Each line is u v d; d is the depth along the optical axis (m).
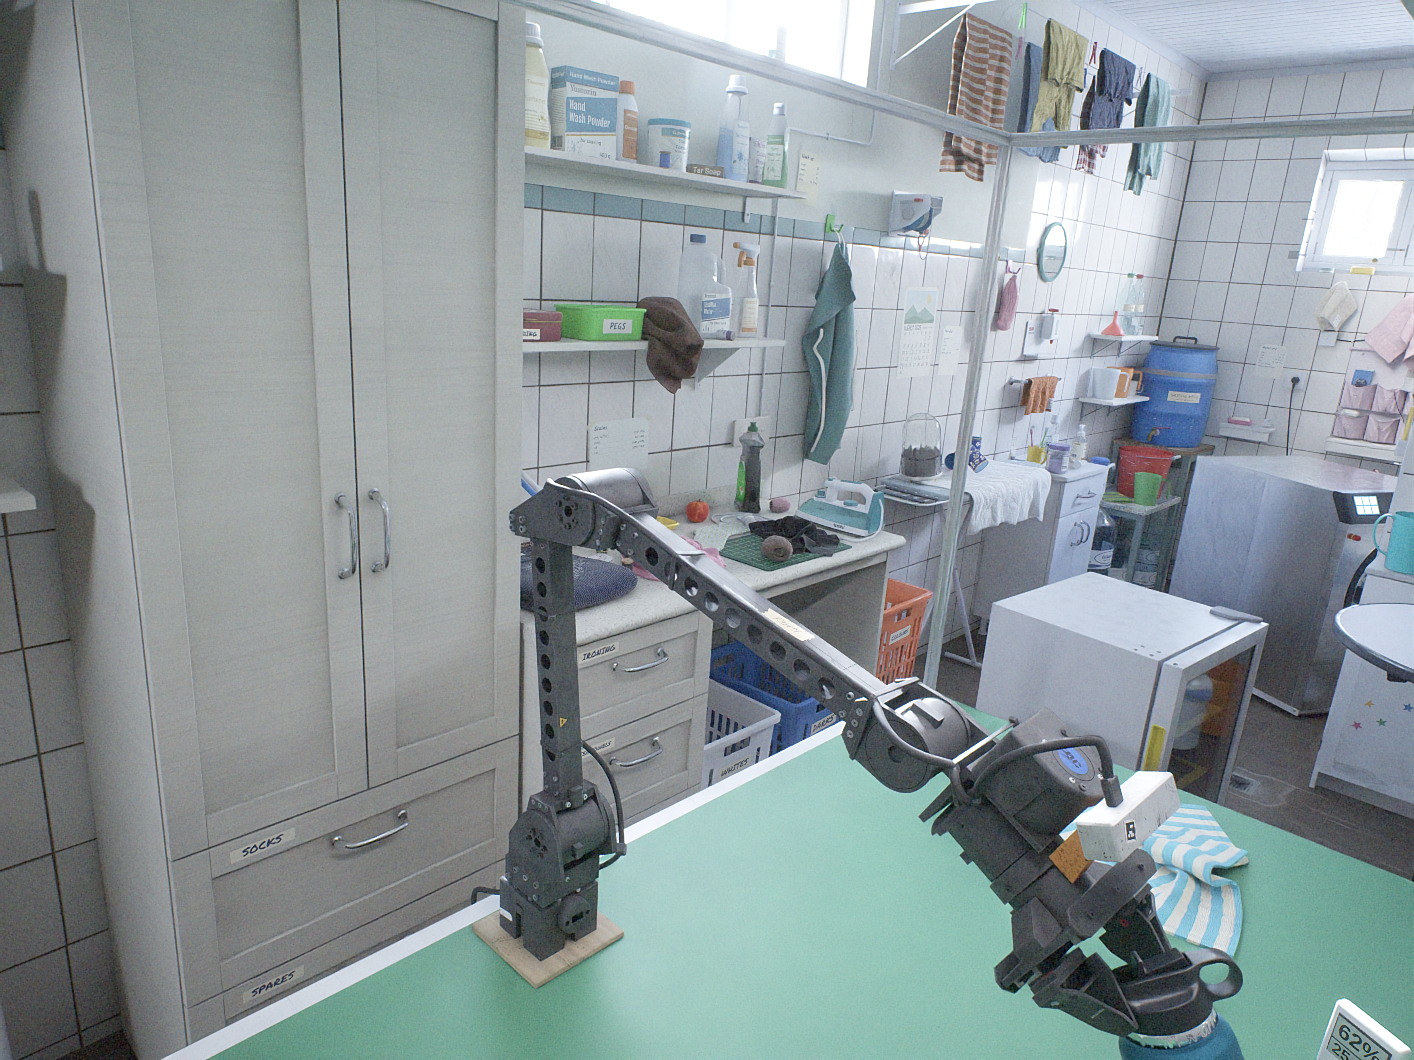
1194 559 4.189
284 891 1.624
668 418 2.654
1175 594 4.295
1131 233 4.730
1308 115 4.685
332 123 1.371
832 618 2.878
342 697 1.607
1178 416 4.962
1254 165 4.878
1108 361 4.911
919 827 1.412
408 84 1.447
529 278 2.209
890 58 2.991
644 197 2.402
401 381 1.556
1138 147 3.738
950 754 0.709
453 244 1.565
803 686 0.775
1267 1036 1.054
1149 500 4.678
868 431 3.415
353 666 1.608
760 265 2.781
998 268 3.826
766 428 2.965
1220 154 4.975
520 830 1.067
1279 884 1.333
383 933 1.791
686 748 2.212
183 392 1.319
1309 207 4.743
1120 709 2.036
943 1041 1.016
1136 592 2.399
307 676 1.559
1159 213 4.936
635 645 1.986
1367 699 3.058
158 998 1.655
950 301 3.615
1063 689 2.133
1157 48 4.407
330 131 1.372
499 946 1.098
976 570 4.355
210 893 1.517
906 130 3.148
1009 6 3.424
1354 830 2.983
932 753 0.686
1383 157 4.574
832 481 2.693
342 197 1.407
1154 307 5.207
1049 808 0.632
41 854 1.737
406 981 1.048
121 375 1.252
